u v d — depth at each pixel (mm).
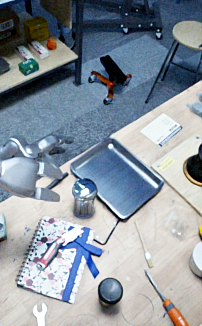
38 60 2344
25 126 2361
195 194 1074
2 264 907
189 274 935
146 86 2726
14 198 1029
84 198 901
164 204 1063
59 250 930
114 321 846
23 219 990
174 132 1248
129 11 3070
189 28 2185
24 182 663
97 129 2403
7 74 2230
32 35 2396
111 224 1006
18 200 1026
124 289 896
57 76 2703
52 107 2493
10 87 2177
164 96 2673
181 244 987
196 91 1400
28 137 2305
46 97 2550
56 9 2392
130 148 1186
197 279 929
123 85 2690
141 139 1216
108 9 3374
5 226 951
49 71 2331
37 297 864
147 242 982
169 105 1335
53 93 2583
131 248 966
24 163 670
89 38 3050
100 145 1145
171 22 3334
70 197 1048
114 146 1180
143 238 988
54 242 920
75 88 2637
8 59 2323
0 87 2151
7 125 2352
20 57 2331
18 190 654
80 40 2316
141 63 2899
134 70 2834
